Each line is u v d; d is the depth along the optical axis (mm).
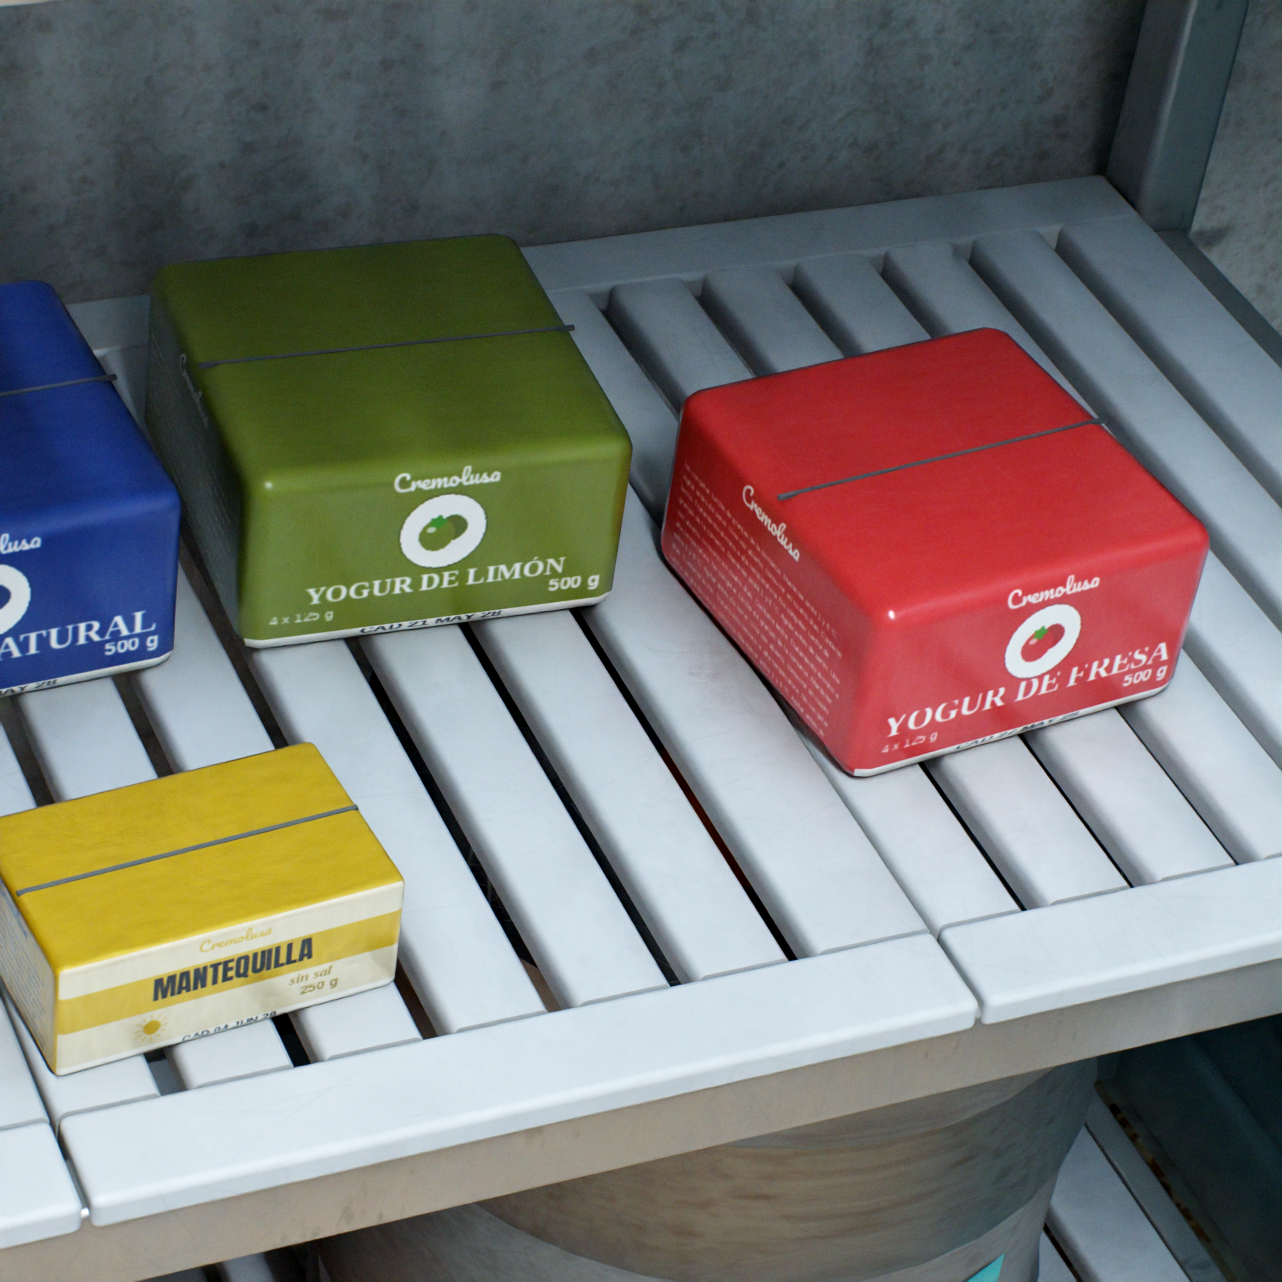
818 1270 1209
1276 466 1293
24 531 1064
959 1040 1063
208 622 1147
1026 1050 1079
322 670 1134
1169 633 1153
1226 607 1221
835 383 1172
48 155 1263
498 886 1079
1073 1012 1077
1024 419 1170
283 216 1320
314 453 1106
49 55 1238
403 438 1118
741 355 1326
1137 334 1364
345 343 1155
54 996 964
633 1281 1213
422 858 1071
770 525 1125
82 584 1084
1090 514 1132
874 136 1411
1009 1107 1214
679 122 1368
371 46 1289
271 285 1176
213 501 1135
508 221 1364
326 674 1133
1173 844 1120
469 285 1190
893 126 1412
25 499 1069
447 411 1132
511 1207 1213
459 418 1130
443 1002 1025
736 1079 1028
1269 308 1564
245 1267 1459
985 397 1177
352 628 1141
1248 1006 1112
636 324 1315
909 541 1109
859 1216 1201
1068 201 1420
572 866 1077
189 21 1252
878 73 1392
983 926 1079
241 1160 968
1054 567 1110
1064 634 1126
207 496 1142
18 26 1226
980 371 1189
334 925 998
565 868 1076
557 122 1344
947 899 1086
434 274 1193
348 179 1322
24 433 1095
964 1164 1213
